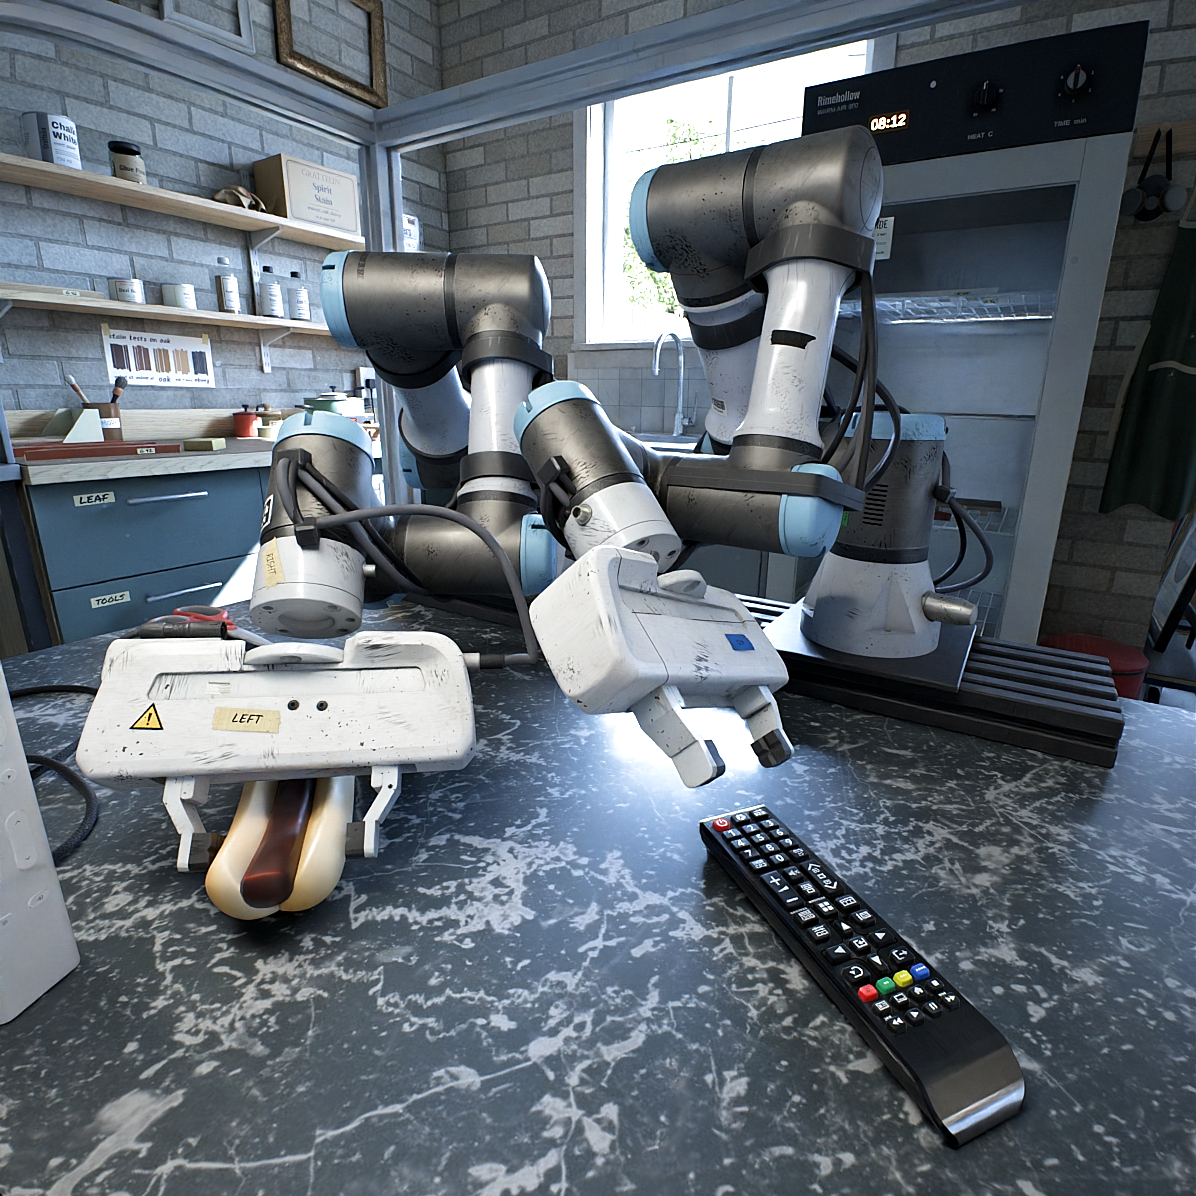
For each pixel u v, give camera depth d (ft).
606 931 1.113
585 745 1.714
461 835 1.350
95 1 1.986
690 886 1.221
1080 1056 0.906
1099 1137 0.801
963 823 1.417
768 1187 0.748
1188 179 5.384
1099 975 1.038
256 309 7.304
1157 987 1.016
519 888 1.207
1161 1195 0.733
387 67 8.199
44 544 4.489
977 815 1.445
